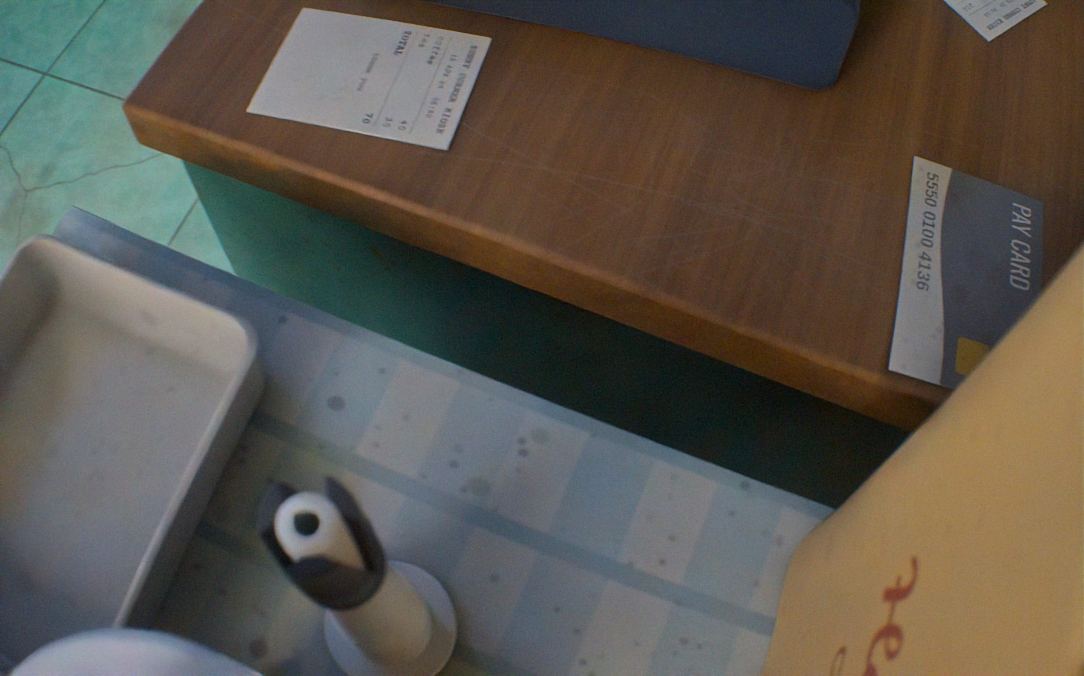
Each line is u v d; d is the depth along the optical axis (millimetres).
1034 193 320
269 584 251
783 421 343
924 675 127
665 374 348
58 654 126
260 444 269
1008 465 124
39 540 248
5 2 1391
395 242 343
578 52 338
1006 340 137
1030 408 121
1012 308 296
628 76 334
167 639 130
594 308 316
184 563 252
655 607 252
